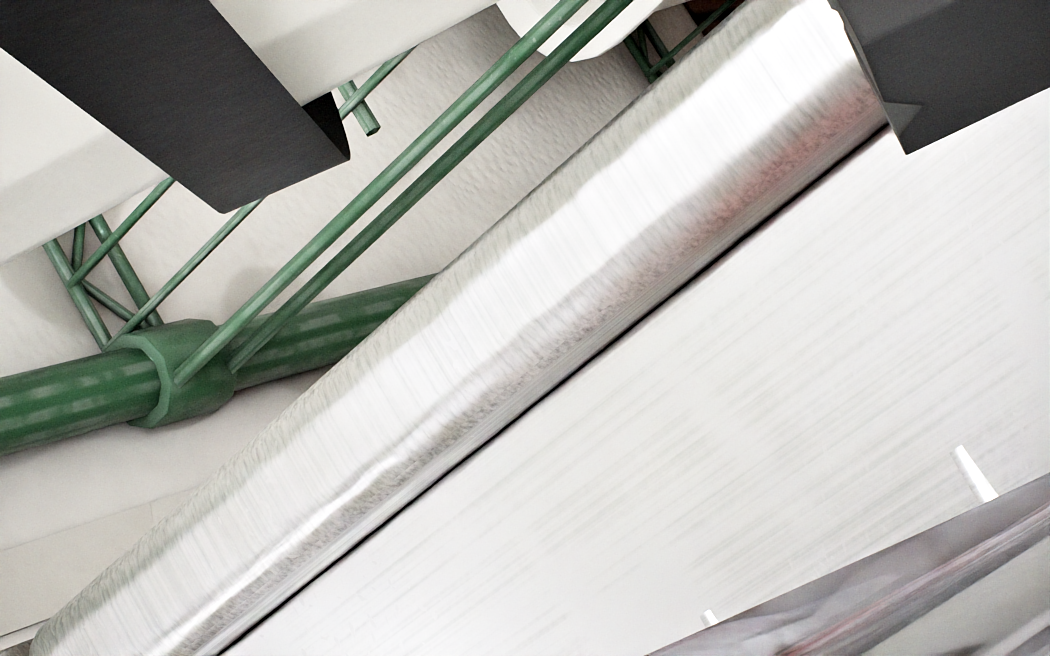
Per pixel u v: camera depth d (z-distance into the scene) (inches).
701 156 13.15
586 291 13.90
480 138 25.40
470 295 14.45
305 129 2.24
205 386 28.29
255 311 26.70
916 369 13.12
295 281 32.49
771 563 14.01
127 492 27.76
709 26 46.80
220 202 2.37
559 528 15.03
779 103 12.76
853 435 13.47
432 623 15.91
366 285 33.63
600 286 13.84
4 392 25.82
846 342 13.39
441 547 15.73
